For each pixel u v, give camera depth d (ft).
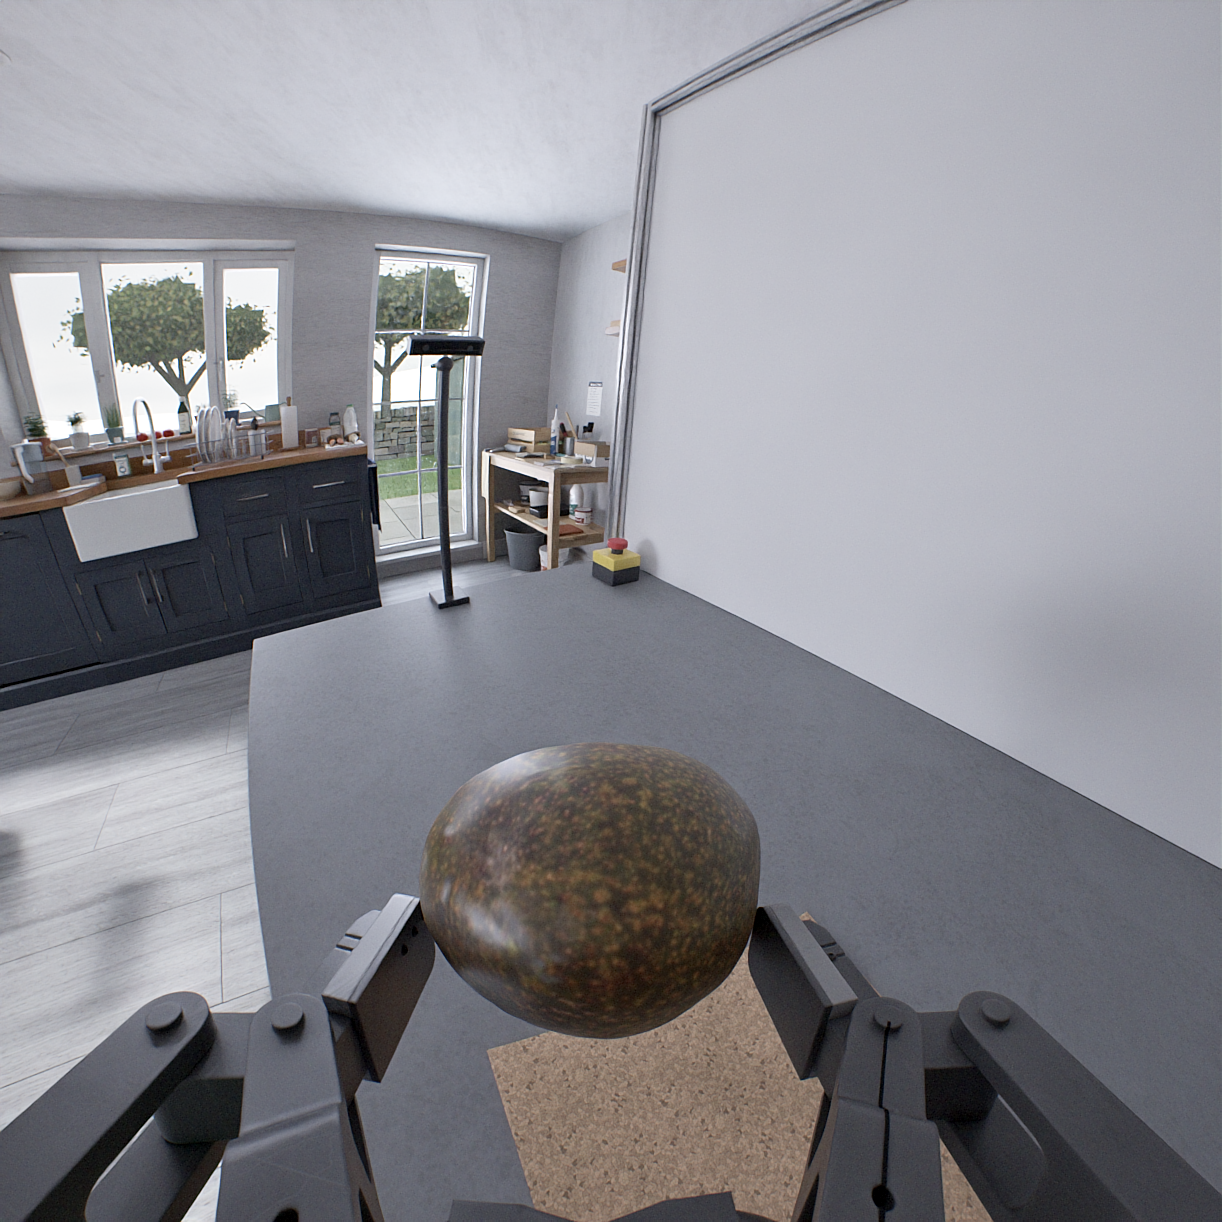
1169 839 0.938
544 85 2.824
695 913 0.211
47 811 2.168
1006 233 1.012
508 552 9.603
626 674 1.990
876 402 1.698
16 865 1.661
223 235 4.016
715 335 2.240
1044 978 0.656
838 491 1.972
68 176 2.113
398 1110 0.450
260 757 1.183
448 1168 0.384
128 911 1.836
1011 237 1.006
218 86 1.895
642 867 0.213
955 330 1.319
